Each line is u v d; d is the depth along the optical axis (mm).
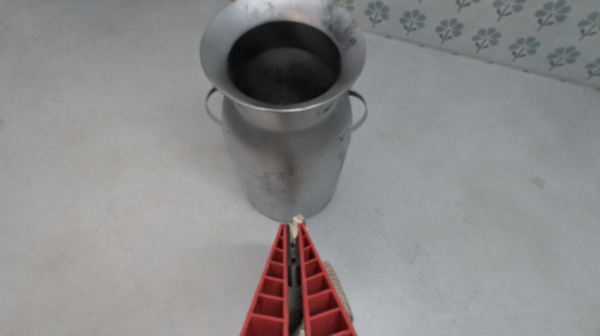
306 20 317
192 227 508
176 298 461
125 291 463
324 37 319
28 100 607
